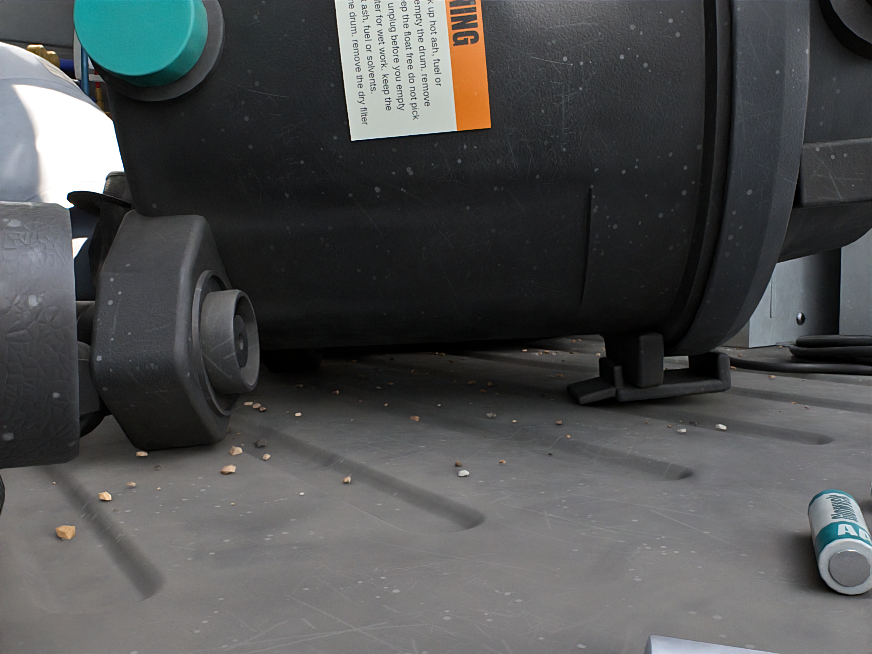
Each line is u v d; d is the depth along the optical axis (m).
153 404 0.336
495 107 0.341
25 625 0.183
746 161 0.334
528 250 0.385
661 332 0.452
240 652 0.171
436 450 0.364
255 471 0.328
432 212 0.368
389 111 0.342
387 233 0.377
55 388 0.125
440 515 0.282
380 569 0.219
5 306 0.121
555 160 0.351
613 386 0.479
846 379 0.590
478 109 0.340
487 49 0.334
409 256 0.387
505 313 0.424
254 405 0.477
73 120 0.922
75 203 0.800
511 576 0.213
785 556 0.225
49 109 0.913
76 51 1.557
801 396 0.510
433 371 0.666
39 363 0.123
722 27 0.320
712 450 0.358
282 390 0.552
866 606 0.190
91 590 0.217
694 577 0.211
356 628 0.183
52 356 0.124
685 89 0.336
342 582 0.210
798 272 0.848
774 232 0.357
